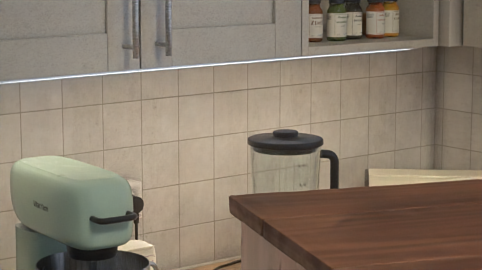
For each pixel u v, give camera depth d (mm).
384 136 3161
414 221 1411
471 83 3169
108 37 2200
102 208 2040
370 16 2730
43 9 2116
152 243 2728
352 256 1256
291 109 2942
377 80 3118
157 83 2681
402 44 2692
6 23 2073
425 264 1224
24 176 2179
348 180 3097
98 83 2583
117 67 2221
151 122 2684
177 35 2298
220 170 2826
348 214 1448
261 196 1548
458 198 1535
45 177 2116
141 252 2418
